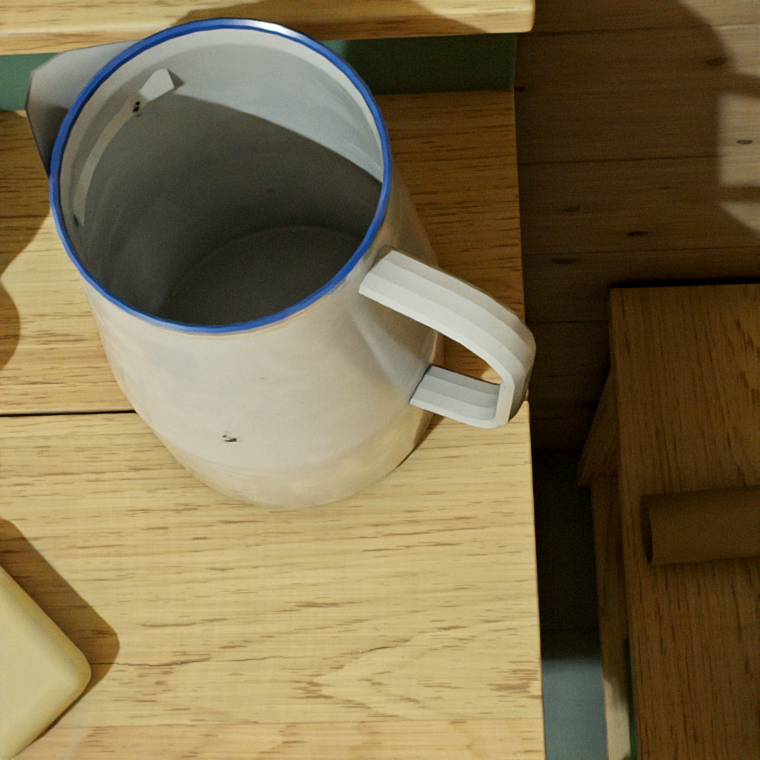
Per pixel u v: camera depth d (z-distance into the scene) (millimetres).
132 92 464
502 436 609
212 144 543
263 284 631
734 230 882
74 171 451
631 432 934
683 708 883
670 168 794
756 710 880
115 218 527
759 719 878
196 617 595
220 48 459
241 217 618
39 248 646
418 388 535
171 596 598
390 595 593
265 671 587
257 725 581
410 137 651
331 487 574
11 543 608
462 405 521
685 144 765
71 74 447
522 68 683
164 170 541
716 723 879
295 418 488
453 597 591
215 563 601
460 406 521
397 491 605
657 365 945
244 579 598
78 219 456
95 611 598
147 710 585
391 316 474
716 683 886
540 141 759
